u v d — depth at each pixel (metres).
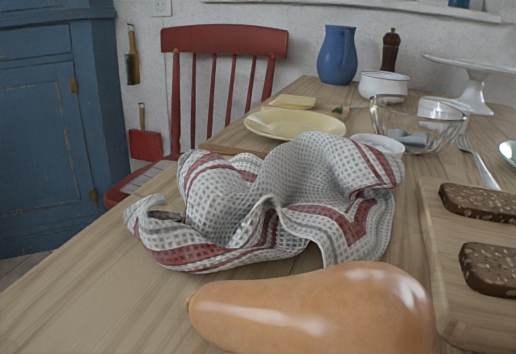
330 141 0.271
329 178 0.298
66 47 1.040
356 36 0.891
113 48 1.178
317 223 0.204
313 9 0.902
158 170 1.002
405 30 0.833
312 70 0.980
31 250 1.272
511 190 0.321
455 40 0.791
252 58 1.033
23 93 1.041
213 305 0.147
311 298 0.119
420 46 0.835
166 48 1.032
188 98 1.179
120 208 0.276
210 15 1.020
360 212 0.250
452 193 0.259
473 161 0.394
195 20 1.045
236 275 0.208
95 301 0.182
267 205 0.224
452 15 0.744
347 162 0.258
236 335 0.135
